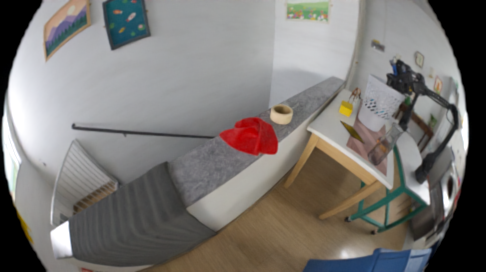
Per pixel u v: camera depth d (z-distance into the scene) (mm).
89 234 142
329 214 674
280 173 880
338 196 884
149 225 227
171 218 253
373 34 812
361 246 459
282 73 1701
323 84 862
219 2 822
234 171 351
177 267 564
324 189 970
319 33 971
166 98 1092
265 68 1700
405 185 233
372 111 456
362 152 404
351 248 493
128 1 395
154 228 232
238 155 393
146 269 454
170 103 1146
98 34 398
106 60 563
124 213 235
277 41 1467
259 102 2046
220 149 416
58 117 378
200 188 314
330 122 580
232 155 394
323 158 1235
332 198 886
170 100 1130
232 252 682
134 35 608
